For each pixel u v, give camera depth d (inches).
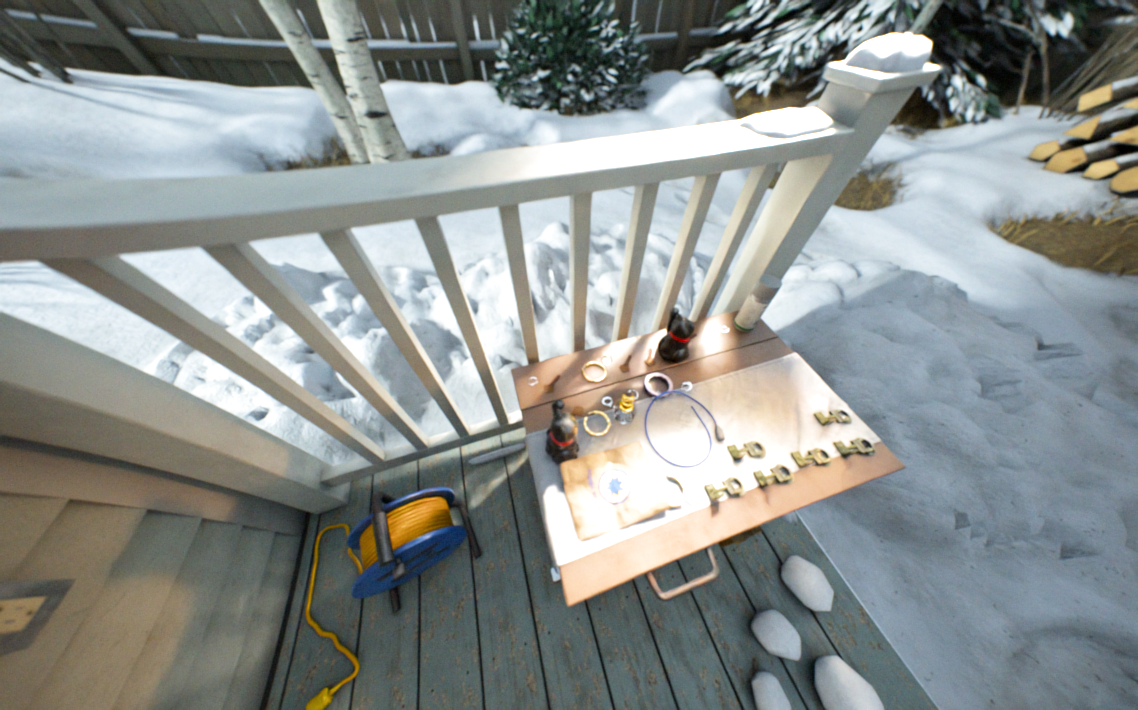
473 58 128.35
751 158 21.20
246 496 33.36
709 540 21.24
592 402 27.33
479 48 127.10
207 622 28.27
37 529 21.52
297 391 26.37
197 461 26.49
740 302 36.11
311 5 109.89
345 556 37.55
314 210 15.52
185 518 28.18
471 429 40.58
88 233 14.08
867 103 21.57
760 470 23.78
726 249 29.70
